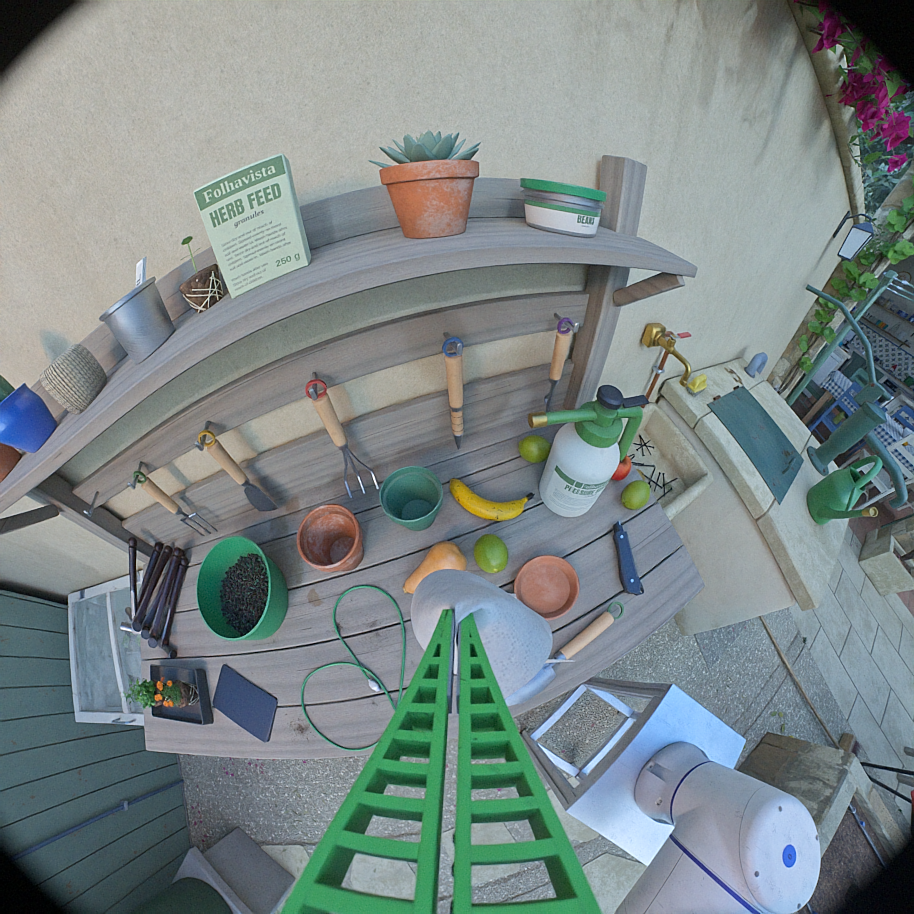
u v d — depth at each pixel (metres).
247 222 0.159
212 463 0.496
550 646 0.133
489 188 0.283
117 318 0.129
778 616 0.875
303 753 0.298
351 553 0.450
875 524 0.907
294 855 0.401
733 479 0.680
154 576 0.441
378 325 0.421
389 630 0.461
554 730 0.871
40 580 0.354
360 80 0.127
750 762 0.435
